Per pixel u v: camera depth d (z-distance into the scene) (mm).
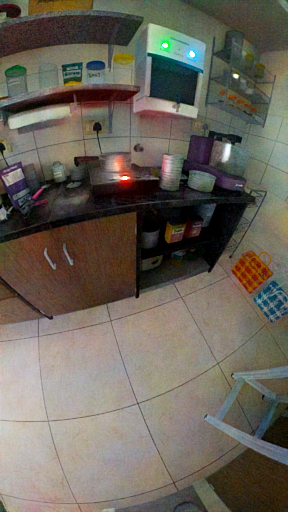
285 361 673
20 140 512
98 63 321
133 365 770
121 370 741
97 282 778
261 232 1128
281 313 832
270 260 1046
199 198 580
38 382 591
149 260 1154
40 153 620
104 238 585
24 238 431
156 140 823
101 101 542
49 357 730
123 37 253
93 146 725
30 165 555
